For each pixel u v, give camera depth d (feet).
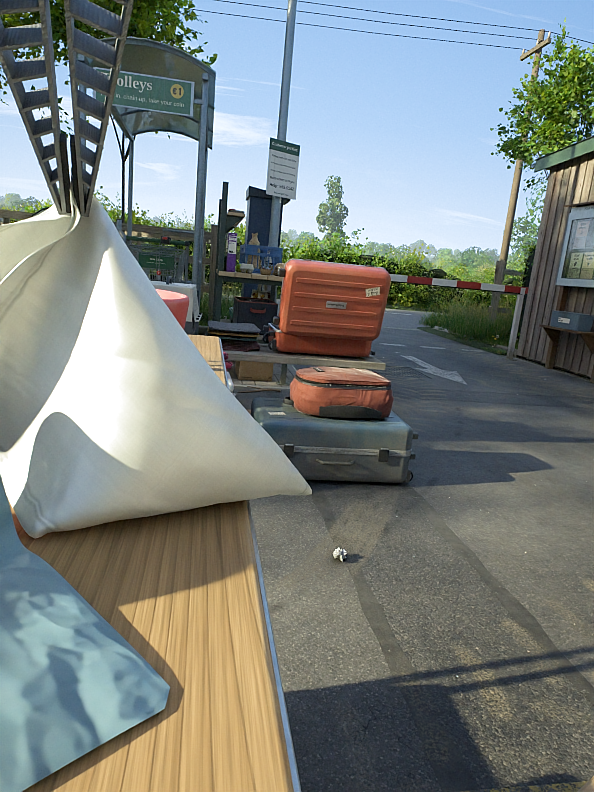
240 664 0.555
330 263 8.787
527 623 4.988
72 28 0.578
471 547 6.345
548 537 6.799
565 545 6.625
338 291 8.769
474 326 30.304
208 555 0.755
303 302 8.766
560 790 3.335
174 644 0.575
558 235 22.355
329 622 4.735
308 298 8.748
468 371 19.492
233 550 0.775
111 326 0.764
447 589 5.423
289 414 7.898
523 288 23.243
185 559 0.739
